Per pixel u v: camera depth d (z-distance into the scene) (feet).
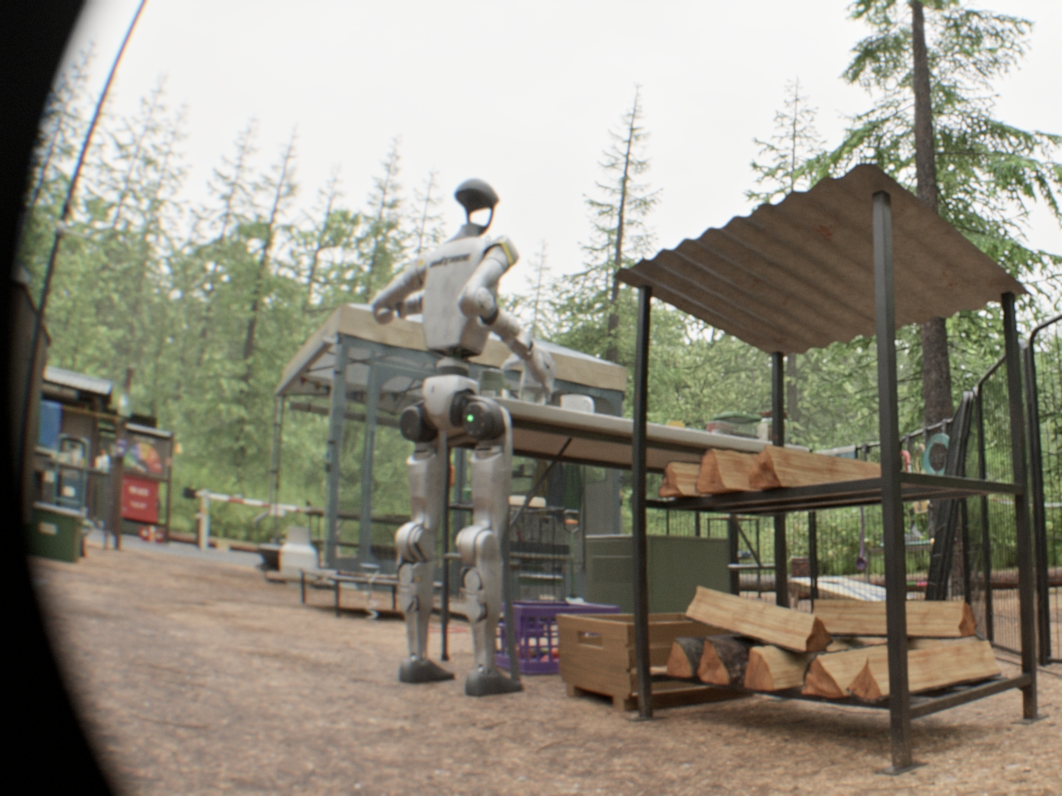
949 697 4.124
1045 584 7.466
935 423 28.422
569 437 6.925
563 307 71.048
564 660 5.752
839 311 6.015
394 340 18.854
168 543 30.250
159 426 48.194
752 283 5.666
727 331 6.439
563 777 3.250
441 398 5.753
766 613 4.890
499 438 5.941
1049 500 34.450
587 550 8.602
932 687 4.285
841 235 4.987
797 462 4.988
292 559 14.414
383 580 10.327
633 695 5.230
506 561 6.164
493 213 6.427
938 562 10.468
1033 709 4.799
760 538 71.379
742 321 6.246
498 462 5.808
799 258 5.320
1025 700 4.834
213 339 81.819
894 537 3.979
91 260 67.563
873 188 4.486
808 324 6.234
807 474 5.032
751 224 4.943
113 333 59.068
